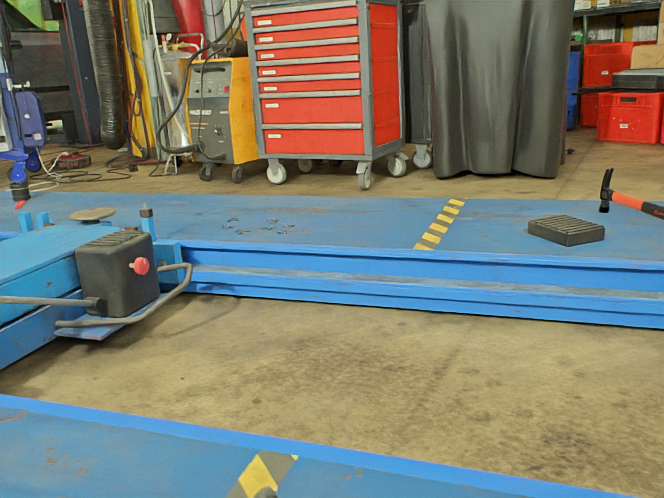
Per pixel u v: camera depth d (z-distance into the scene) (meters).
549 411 1.216
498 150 3.233
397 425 1.202
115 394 1.386
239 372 1.447
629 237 1.674
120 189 3.765
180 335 1.667
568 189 3.021
